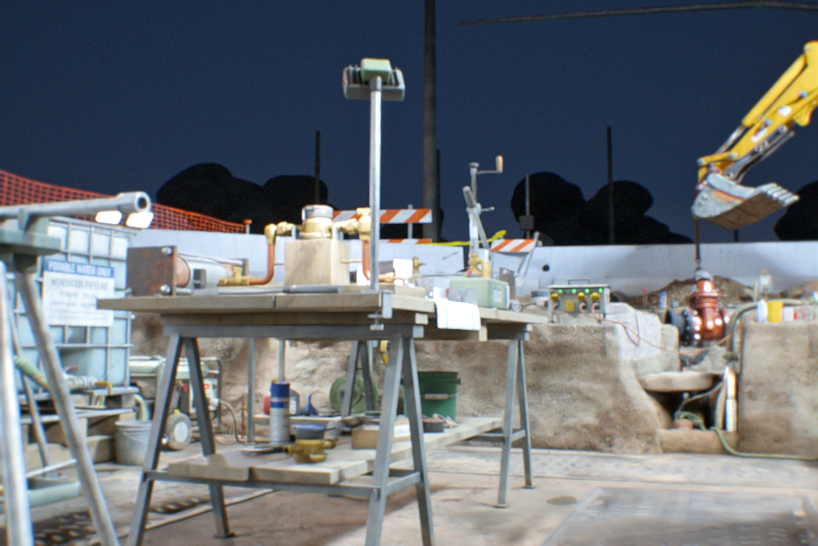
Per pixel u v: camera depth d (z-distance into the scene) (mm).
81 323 4414
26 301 1596
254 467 2323
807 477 4034
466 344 5541
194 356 2695
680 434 5087
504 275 3762
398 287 2284
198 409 2736
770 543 2699
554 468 4414
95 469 4307
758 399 4875
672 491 3678
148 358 5715
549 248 11404
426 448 2938
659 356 6451
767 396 4863
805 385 4851
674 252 11044
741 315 5463
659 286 10920
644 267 11087
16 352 3905
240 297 2226
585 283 11165
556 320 5805
